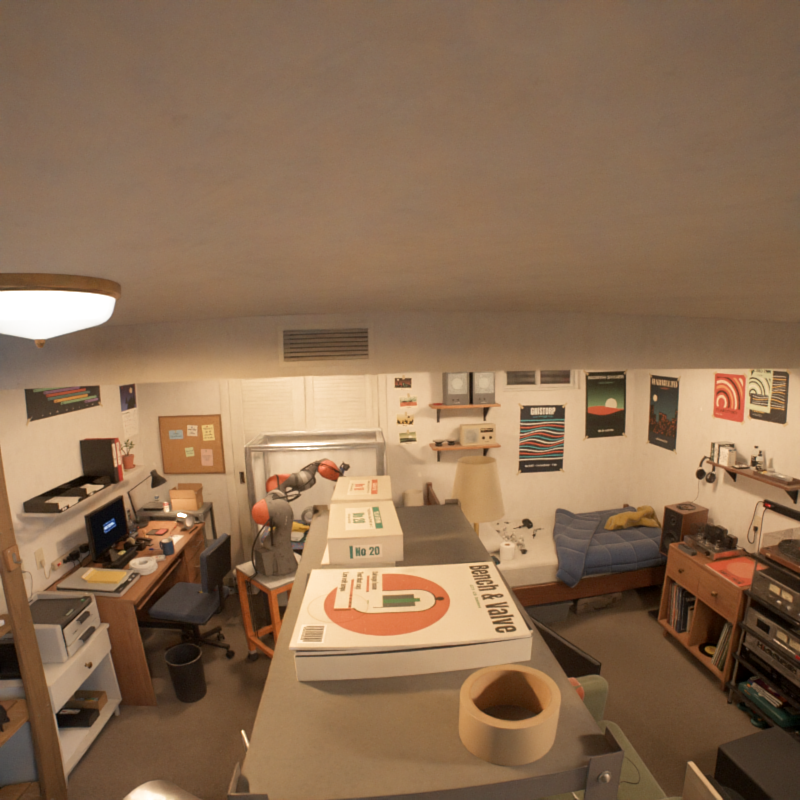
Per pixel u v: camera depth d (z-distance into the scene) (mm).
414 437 3911
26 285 575
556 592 3132
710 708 2143
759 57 178
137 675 2273
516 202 427
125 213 387
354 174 351
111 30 158
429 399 3888
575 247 616
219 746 2057
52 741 1605
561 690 451
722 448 2661
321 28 169
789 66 184
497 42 180
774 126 234
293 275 821
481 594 604
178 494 3539
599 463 4095
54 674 1744
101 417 3061
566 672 2058
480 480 1766
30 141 234
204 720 2236
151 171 303
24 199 318
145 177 312
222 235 510
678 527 2904
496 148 302
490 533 3429
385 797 328
